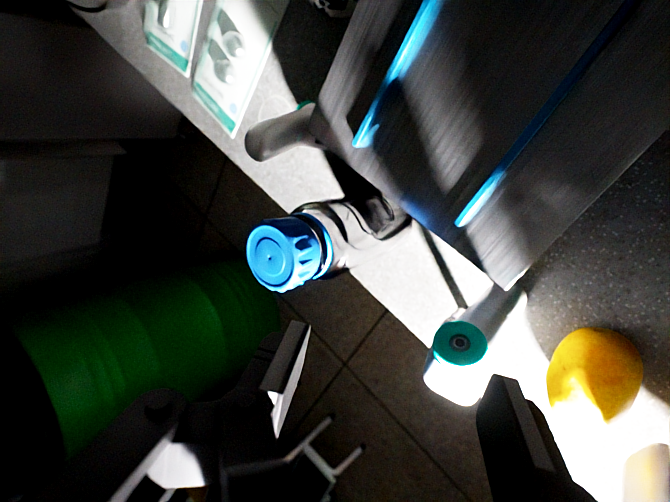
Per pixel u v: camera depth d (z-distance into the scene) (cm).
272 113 48.7
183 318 157.6
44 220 220.5
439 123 30.4
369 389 171.1
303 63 44.5
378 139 33.6
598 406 31.3
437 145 30.9
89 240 250.3
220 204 197.9
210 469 10.1
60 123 150.7
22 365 132.3
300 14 43.3
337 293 168.7
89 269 260.9
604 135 25.1
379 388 167.9
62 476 8.0
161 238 234.2
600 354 30.8
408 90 31.2
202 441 9.7
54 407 122.1
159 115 176.0
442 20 28.8
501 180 28.9
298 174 48.6
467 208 29.9
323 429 193.5
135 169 231.8
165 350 149.0
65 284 255.8
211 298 169.2
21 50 128.0
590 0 24.1
